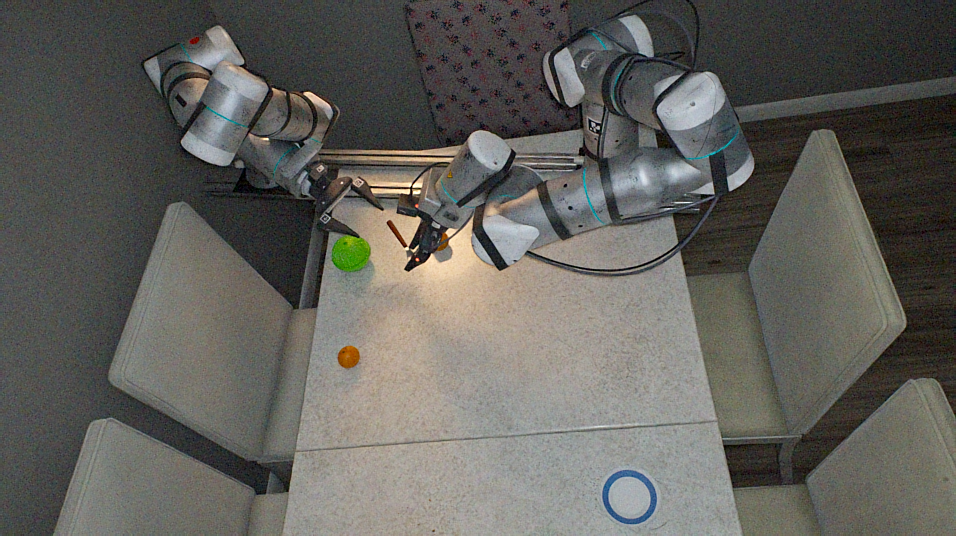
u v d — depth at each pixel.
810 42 2.471
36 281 1.336
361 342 1.585
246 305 1.826
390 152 1.870
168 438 1.688
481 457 1.379
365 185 1.578
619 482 1.298
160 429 1.661
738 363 1.704
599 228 1.650
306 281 2.607
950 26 2.426
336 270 1.720
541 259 1.312
